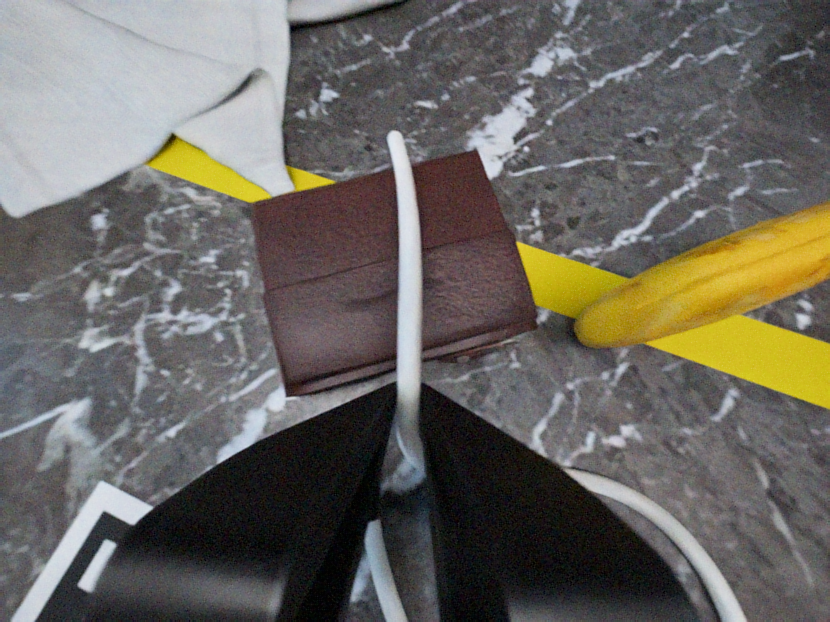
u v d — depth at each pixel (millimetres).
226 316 163
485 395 148
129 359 157
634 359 151
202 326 162
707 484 134
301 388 132
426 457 86
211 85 201
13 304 169
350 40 229
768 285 79
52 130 204
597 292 163
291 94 213
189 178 192
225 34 219
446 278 130
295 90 215
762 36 220
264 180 178
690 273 84
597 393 147
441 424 69
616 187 183
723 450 138
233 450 143
